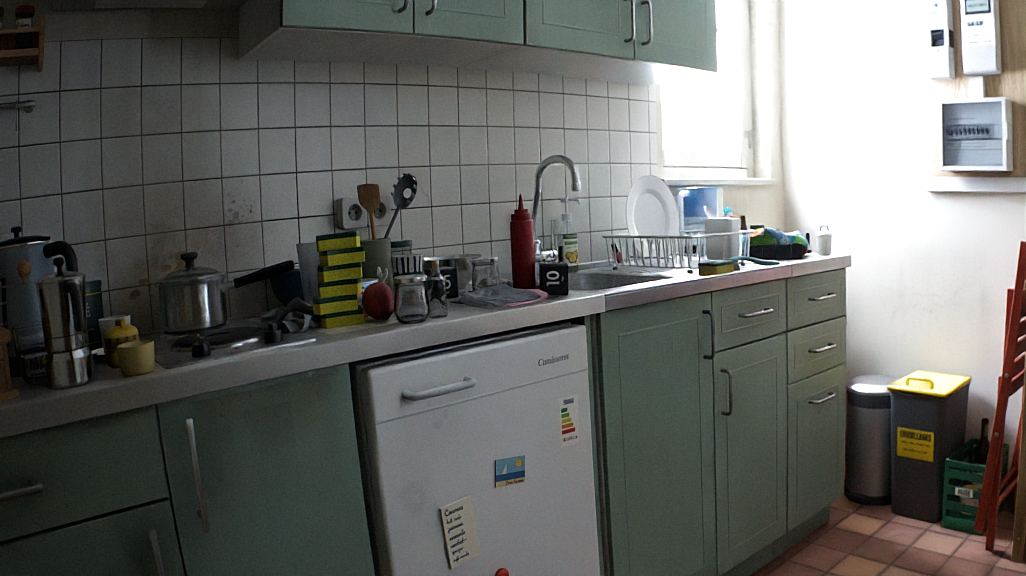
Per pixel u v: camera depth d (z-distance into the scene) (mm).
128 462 958
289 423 1185
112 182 1314
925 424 2708
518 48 1836
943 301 2926
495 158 2147
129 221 1356
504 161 2174
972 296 2843
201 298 1330
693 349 2026
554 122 2307
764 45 3182
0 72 1070
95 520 913
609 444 1807
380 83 1830
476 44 1740
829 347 2527
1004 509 2814
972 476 2600
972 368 2880
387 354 1312
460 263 1879
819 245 2604
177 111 1417
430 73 1945
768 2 3159
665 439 1965
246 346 1184
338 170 1765
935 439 2690
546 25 1853
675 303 1955
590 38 1974
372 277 1750
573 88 2353
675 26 2232
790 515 2488
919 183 2923
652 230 2435
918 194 2933
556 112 2309
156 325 1427
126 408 939
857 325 3195
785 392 2400
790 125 3272
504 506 1549
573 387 1680
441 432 1417
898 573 2390
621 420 1833
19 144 1129
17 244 985
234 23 1502
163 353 1147
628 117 2556
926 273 2958
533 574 1622
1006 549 2483
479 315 1467
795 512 2512
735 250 2346
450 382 1426
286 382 1177
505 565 1560
